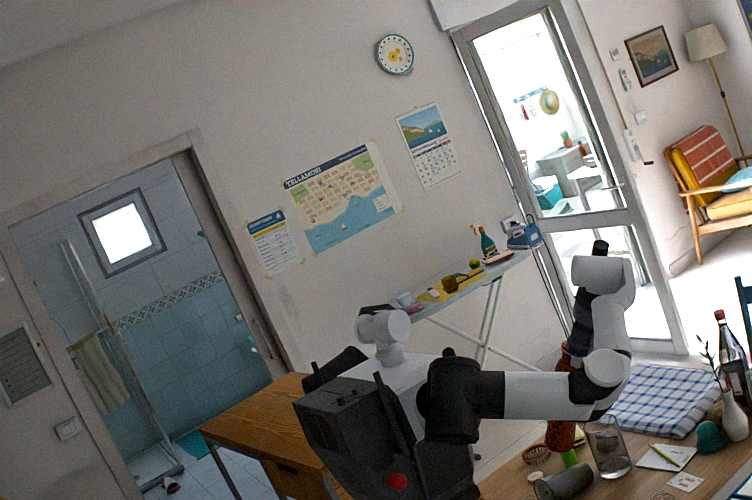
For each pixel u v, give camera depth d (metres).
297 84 4.051
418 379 1.489
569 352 1.645
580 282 1.542
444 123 4.457
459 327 4.438
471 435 1.345
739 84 5.455
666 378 2.356
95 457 3.463
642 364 2.518
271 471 2.608
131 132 3.633
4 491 3.251
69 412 3.422
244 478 5.008
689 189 5.187
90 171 3.533
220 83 3.854
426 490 1.499
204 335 6.644
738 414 1.857
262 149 3.943
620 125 5.129
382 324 1.547
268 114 3.967
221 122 3.848
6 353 3.298
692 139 5.230
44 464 3.348
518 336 4.631
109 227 6.343
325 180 4.097
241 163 3.887
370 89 4.251
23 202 3.379
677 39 5.477
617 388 1.359
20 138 3.383
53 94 3.463
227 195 3.833
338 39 4.176
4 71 3.357
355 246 4.159
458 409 1.354
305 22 4.089
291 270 3.983
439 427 1.345
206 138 3.808
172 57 3.743
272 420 2.854
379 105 4.272
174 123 3.735
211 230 3.879
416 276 4.324
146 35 3.685
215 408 6.649
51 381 3.377
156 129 3.691
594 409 1.415
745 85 5.413
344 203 4.141
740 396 2.005
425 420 1.438
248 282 3.929
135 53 3.656
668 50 5.407
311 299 4.026
